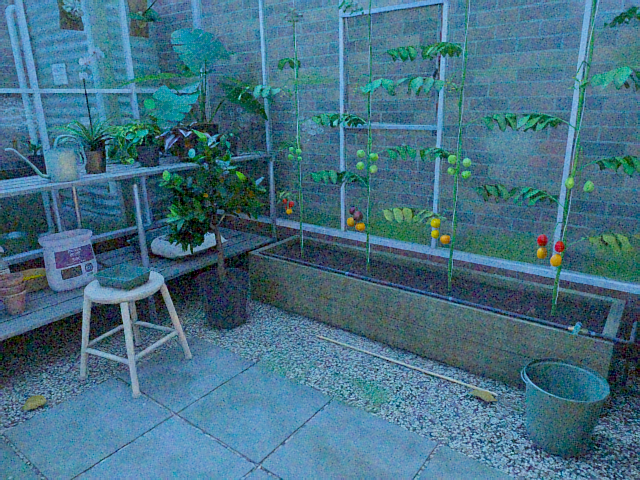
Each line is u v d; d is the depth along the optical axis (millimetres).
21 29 2436
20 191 1841
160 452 1595
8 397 1921
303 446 1608
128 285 1894
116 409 1824
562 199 2110
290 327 2464
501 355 1916
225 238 3165
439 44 2011
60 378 2047
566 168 2069
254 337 2367
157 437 1667
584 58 1934
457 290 2234
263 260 2664
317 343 2296
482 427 1689
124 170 2323
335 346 2265
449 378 1962
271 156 2977
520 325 1835
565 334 1738
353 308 2341
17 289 2043
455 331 2019
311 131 2902
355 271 2524
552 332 1766
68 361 2178
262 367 2090
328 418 1746
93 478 1490
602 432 1652
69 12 2116
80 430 1711
